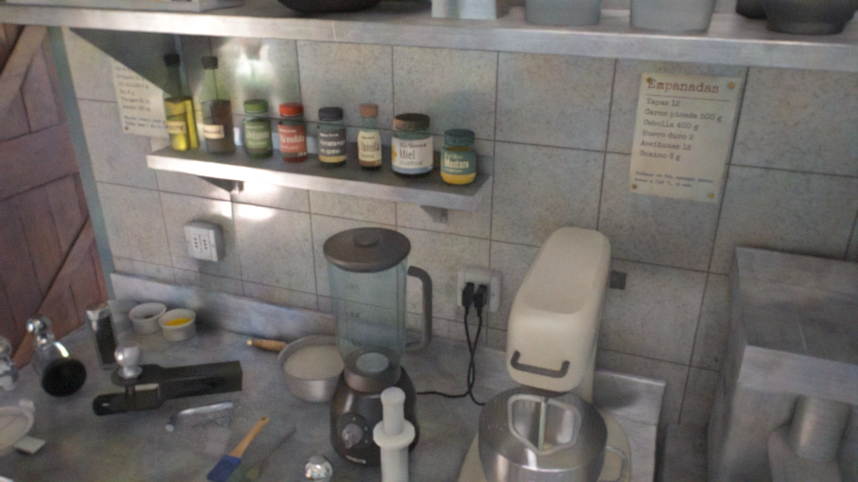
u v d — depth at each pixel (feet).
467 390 4.578
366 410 3.841
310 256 4.890
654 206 3.872
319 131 4.092
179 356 5.044
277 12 3.316
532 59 3.778
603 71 3.673
